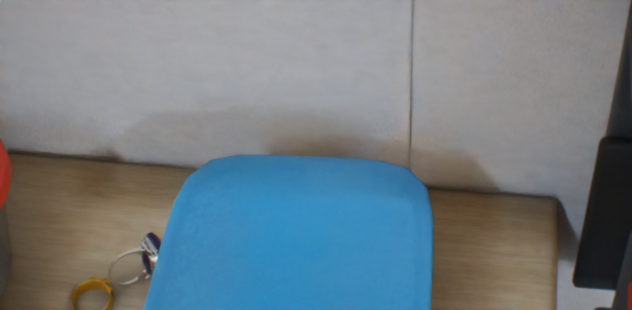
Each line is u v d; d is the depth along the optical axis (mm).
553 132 545
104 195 578
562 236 589
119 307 523
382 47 528
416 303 440
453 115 548
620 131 496
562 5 497
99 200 575
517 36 511
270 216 479
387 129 560
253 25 531
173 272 458
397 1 510
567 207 575
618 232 537
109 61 559
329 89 549
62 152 607
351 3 514
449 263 535
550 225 550
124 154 600
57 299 527
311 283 451
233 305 445
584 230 541
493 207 561
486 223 553
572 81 523
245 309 443
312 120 564
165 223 561
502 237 546
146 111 577
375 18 518
